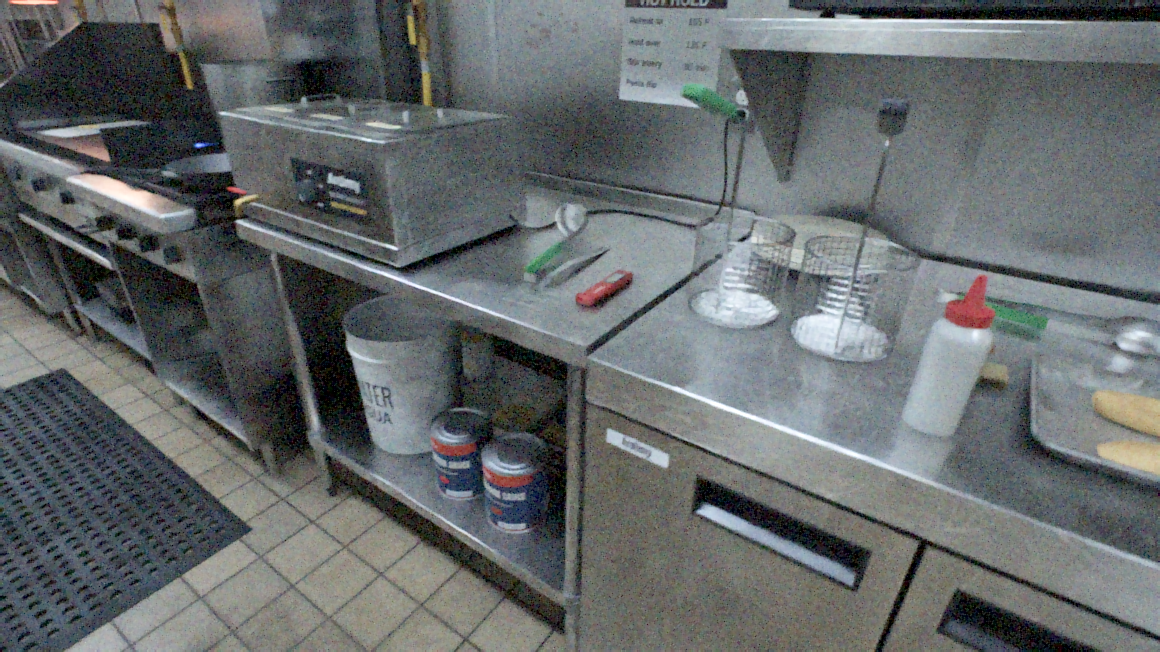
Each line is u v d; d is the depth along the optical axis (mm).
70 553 1573
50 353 2529
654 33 1364
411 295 1071
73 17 3190
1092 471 618
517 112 1686
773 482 710
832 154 1243
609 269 1136
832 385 759
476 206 1218
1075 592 556
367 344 1426
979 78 1054
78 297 2514
